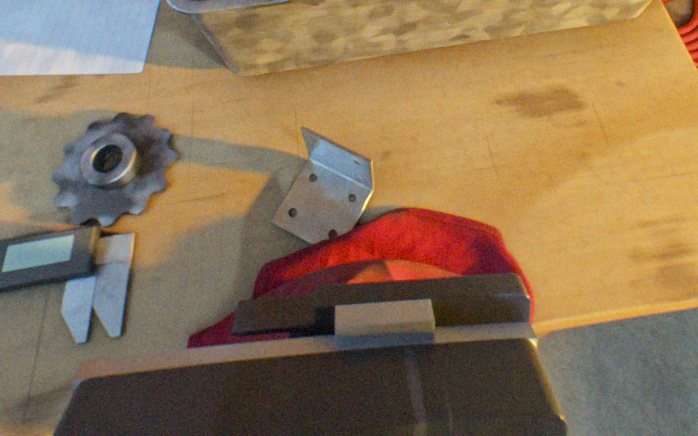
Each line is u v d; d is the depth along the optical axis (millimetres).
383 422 120
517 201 397
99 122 426
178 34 471
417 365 132
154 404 124
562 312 362
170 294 370
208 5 346
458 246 379
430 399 125
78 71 453
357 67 453
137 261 380
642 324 1174
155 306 367
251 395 126
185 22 477
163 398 125
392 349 136
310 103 437
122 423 121
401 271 289
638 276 373
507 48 461
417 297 144
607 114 431
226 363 133
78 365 352
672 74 448
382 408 123
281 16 374
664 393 1117
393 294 145
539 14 434
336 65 454
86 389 128
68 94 444
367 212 394
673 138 421
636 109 433
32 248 373
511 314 148
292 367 132
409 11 397
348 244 368
